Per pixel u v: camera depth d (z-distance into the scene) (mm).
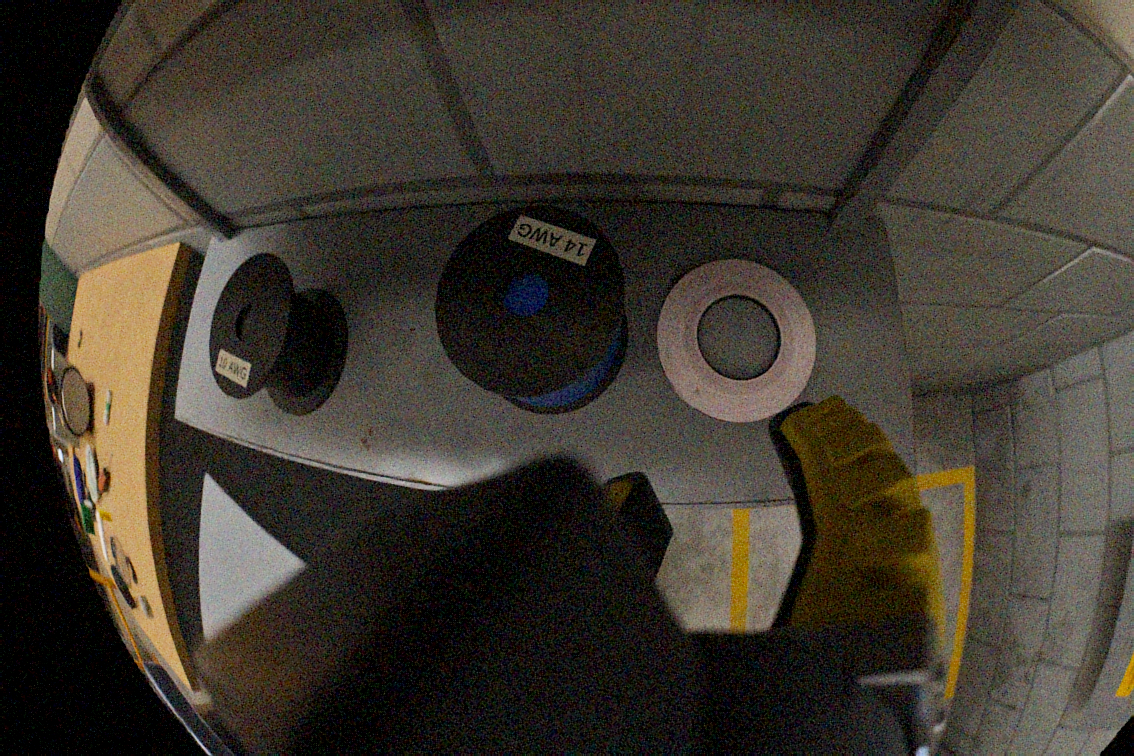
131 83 86
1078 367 776
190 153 189
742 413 262
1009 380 1077
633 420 265
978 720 726
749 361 278
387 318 280
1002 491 1036
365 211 314
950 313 522
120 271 289
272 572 207
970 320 548
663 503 251
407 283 289
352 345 273
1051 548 751
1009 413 1063
